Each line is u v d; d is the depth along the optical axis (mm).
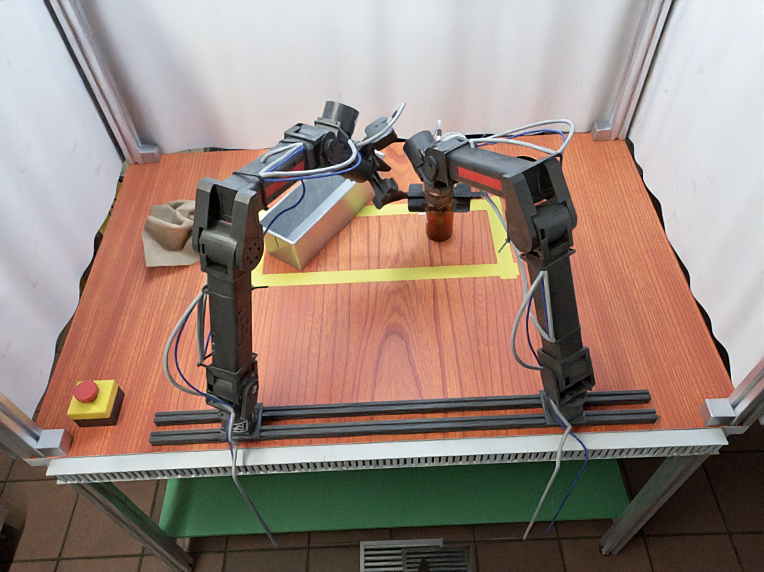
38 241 1170
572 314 942
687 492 1875
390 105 1532
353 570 1768
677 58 1292
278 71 1443
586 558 1767
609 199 1438
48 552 1835
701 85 1210
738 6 1080
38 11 1227
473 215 1422
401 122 1572
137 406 1139
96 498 1287
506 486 1670
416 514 1632
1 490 1963
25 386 1114
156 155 1566
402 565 1768
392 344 1205
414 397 1129
